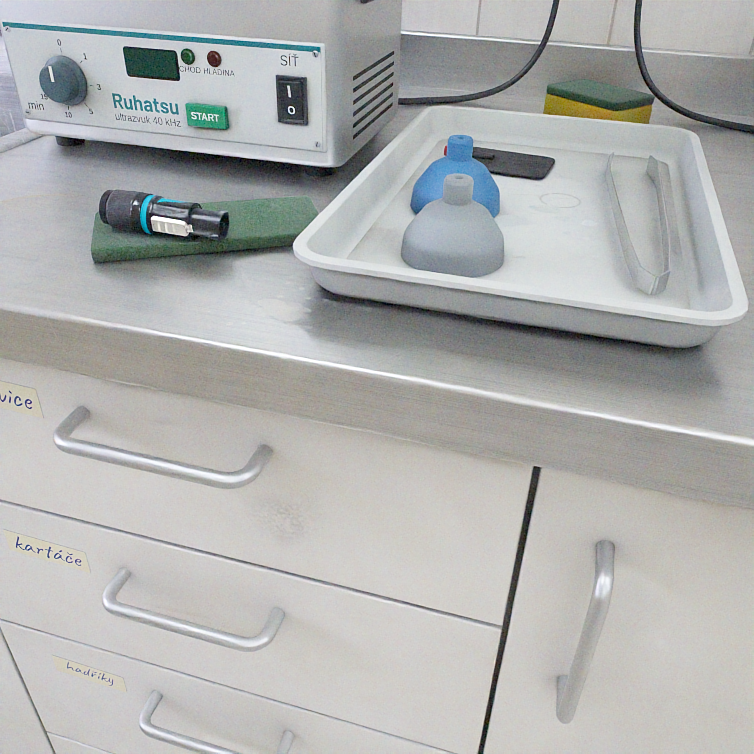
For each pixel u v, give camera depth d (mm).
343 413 367
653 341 368
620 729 485
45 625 633
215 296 409
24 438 496
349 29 523
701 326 353
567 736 506
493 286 366
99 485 501
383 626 497
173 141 586
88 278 424
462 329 384
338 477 430
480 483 401
